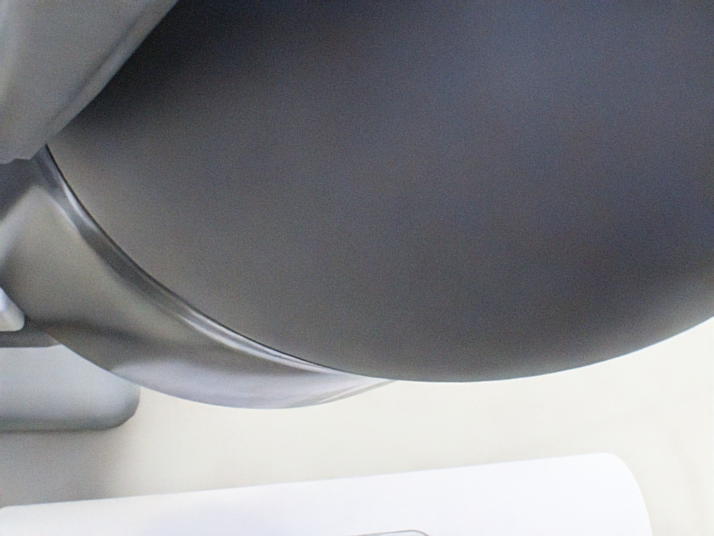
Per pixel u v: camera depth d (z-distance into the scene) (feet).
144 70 0.269
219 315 0.310
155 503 0.582
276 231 0.272
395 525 0.567
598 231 0.265
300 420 0.665
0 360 0.603
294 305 0.290
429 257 0.268
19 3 0.208
